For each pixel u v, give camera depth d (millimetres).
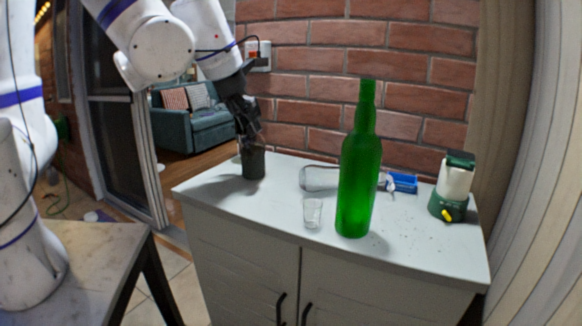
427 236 500
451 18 560
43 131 399
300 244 524
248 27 846
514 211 538
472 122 626
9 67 287
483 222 689
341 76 768
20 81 314
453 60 600
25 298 248
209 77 560
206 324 1139
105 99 1645
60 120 1938
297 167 829
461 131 652
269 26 812
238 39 880
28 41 317
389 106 729
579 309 181
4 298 222
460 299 406
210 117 3362
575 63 278
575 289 208
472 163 490
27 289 254
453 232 506
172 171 2829
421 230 521
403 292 462
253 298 692
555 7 317
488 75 563
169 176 2708
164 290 554
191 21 465
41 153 380
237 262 662
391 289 473
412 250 463
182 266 1509
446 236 495
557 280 266
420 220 555
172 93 3340
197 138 3193
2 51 263
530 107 511
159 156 3259
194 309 1218
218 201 629
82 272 360
